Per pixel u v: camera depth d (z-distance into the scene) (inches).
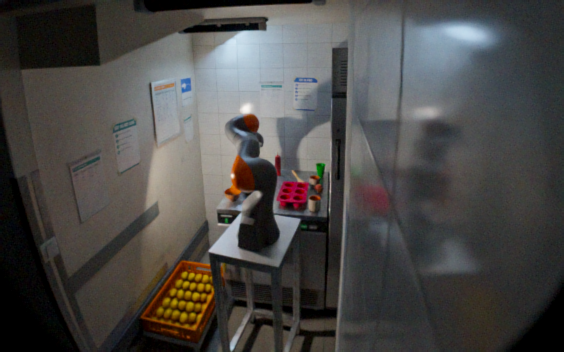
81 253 51.24
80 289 49.95
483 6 3.66
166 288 78.70
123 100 64.60
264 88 96.41
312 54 91.73
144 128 72.58
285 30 91.63
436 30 5.55
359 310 16.36
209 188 107.46
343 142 66.73
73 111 50.63
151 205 75.38
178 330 66.80
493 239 3.27
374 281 11.89
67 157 49.21
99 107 57.25
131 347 62.67
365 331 13.29
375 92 13.47
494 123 3.43
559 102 2.28
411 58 7.40
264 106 97.64
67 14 35.13
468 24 4.14
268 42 93.25
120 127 63.61
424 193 6.12
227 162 104.10
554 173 2.31
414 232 6.68
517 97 2.95
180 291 76.93
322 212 73.00
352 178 26.05
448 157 4.89
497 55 3.36
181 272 87.98
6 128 36.03
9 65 36.27
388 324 8.56
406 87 7.89
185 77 93.03
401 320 7.11
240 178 55.53
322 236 72.37
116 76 62.10
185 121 93.64
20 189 37.89
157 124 77.52
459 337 3.76
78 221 51.13
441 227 5.03
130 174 67.11
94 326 52.04
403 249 7.58
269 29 92.38
